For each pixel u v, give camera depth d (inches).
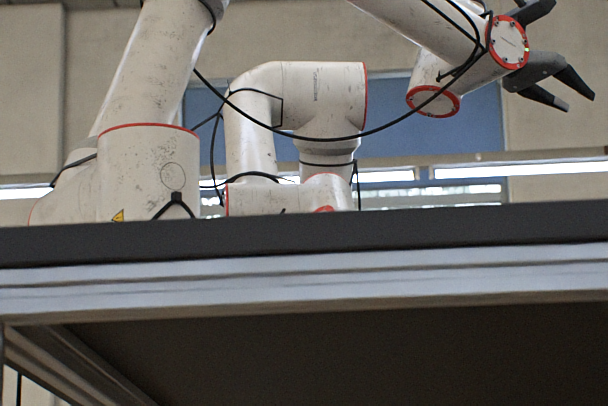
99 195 59.55
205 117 311.47
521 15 82.79
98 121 66.27
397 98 309.53
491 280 39.34
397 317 48.82
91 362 52.64
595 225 39.17
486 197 305.77
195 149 60.50
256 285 40.18
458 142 305.45
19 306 40.24
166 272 40.18
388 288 39.51
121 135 59.30
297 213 39.99
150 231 40.18
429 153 305.17
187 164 59.67
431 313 48.31
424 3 71.74
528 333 52.08
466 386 63.66
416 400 67.40
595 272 39.21
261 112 84.68
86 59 315.48
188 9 69.29
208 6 69.89
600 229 39.12
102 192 59.31
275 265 39.98
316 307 40.46
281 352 54.61
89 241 40.24
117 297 40.08
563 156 213.12
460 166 215.23
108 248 40.13
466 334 52.02
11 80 310.05
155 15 68.87
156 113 66.57
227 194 74.85
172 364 56.44
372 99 309.89
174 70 67.85
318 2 315.60
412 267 39.69
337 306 40.42
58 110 307.23
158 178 58.60
